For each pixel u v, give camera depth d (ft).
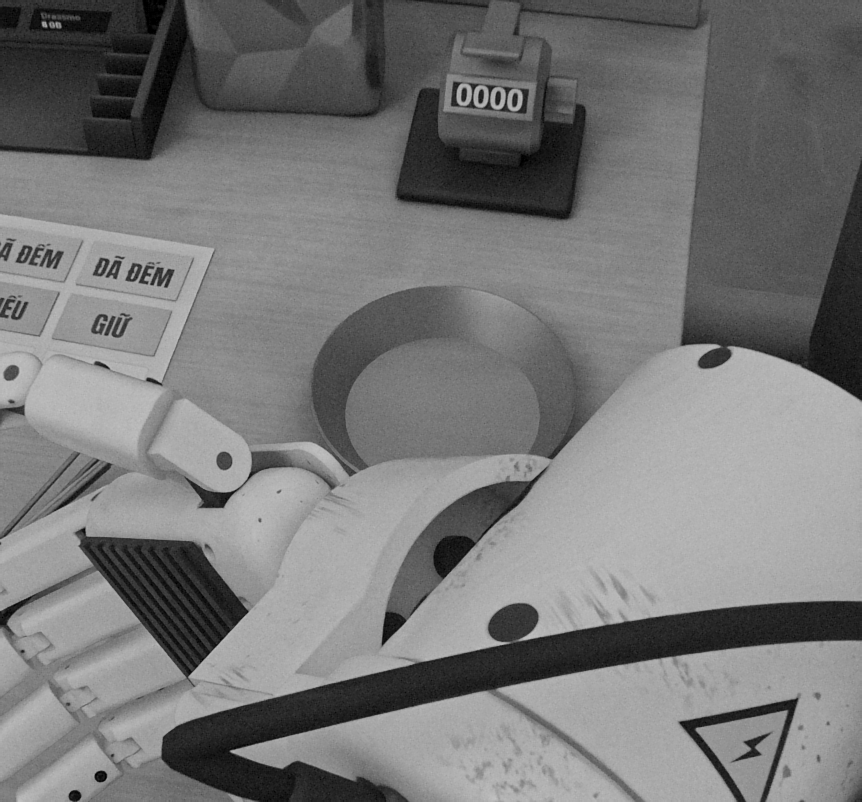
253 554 1.137
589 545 0.839
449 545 1.098
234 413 1.980
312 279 2.080
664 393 0.903
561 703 0.786
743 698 0.799
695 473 0.850
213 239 2.122
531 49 2.012
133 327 2.050
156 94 2.190
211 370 2.015
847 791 0.853
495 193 2.109
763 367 0.884
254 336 2.038
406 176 2.131
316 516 1.082
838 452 0.851
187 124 2.230
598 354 2.000
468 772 0.762
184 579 1.216
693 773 0.783
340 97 2.184
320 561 1.044
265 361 2.018
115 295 2.080
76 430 1.158
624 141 2.178
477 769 0.761
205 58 2.152
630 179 2.143
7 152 2.221
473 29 2.300
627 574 0.821
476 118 2.028
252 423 1.972
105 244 2.121
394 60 2.275
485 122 2.029
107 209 2.158
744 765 0.794
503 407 1.954
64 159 2.208
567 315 2.032
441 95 2.027
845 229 2.466
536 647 0.715
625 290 2.049
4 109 2.245
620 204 2.121
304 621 1.011
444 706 0.785
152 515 1.253
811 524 0.834
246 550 1.138
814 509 0.837
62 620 1.454
